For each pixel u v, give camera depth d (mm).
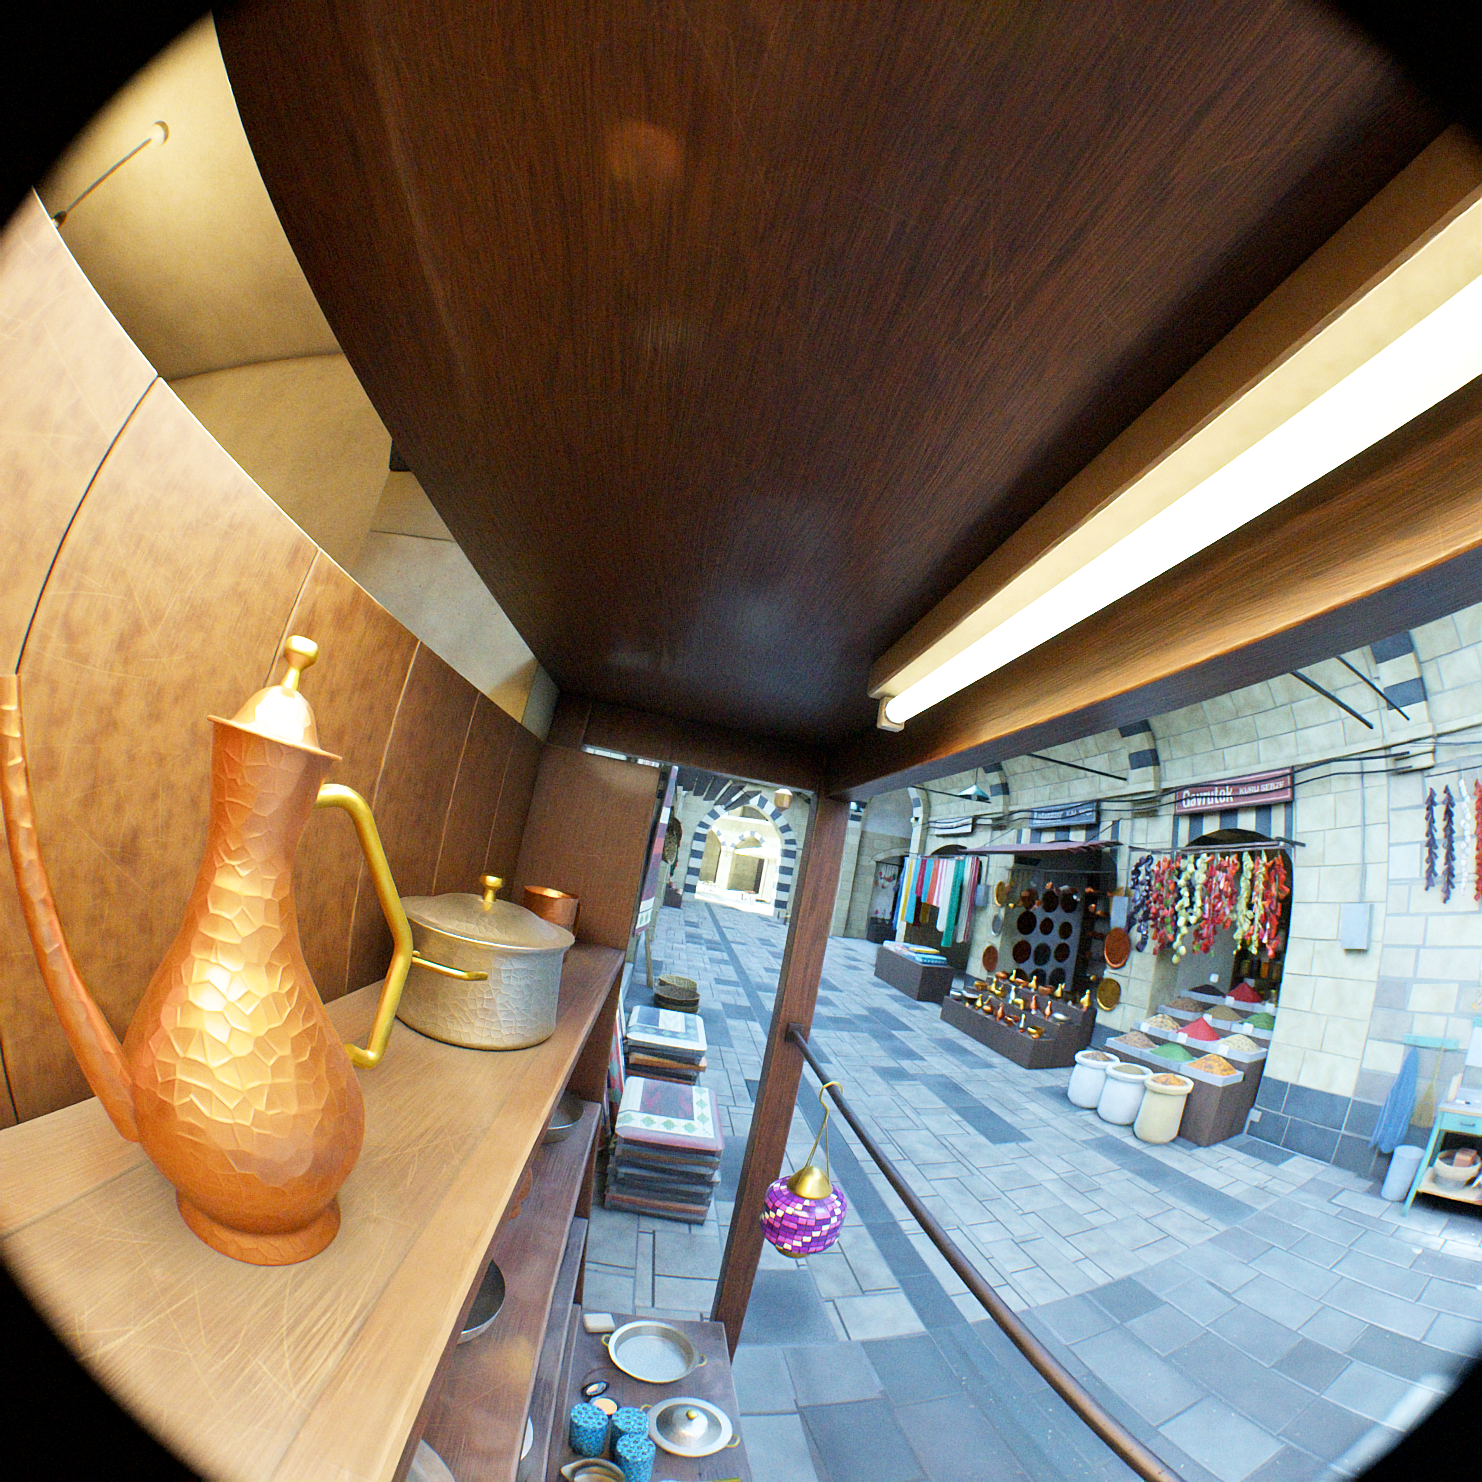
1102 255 136
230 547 190
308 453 969
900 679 548
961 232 147
